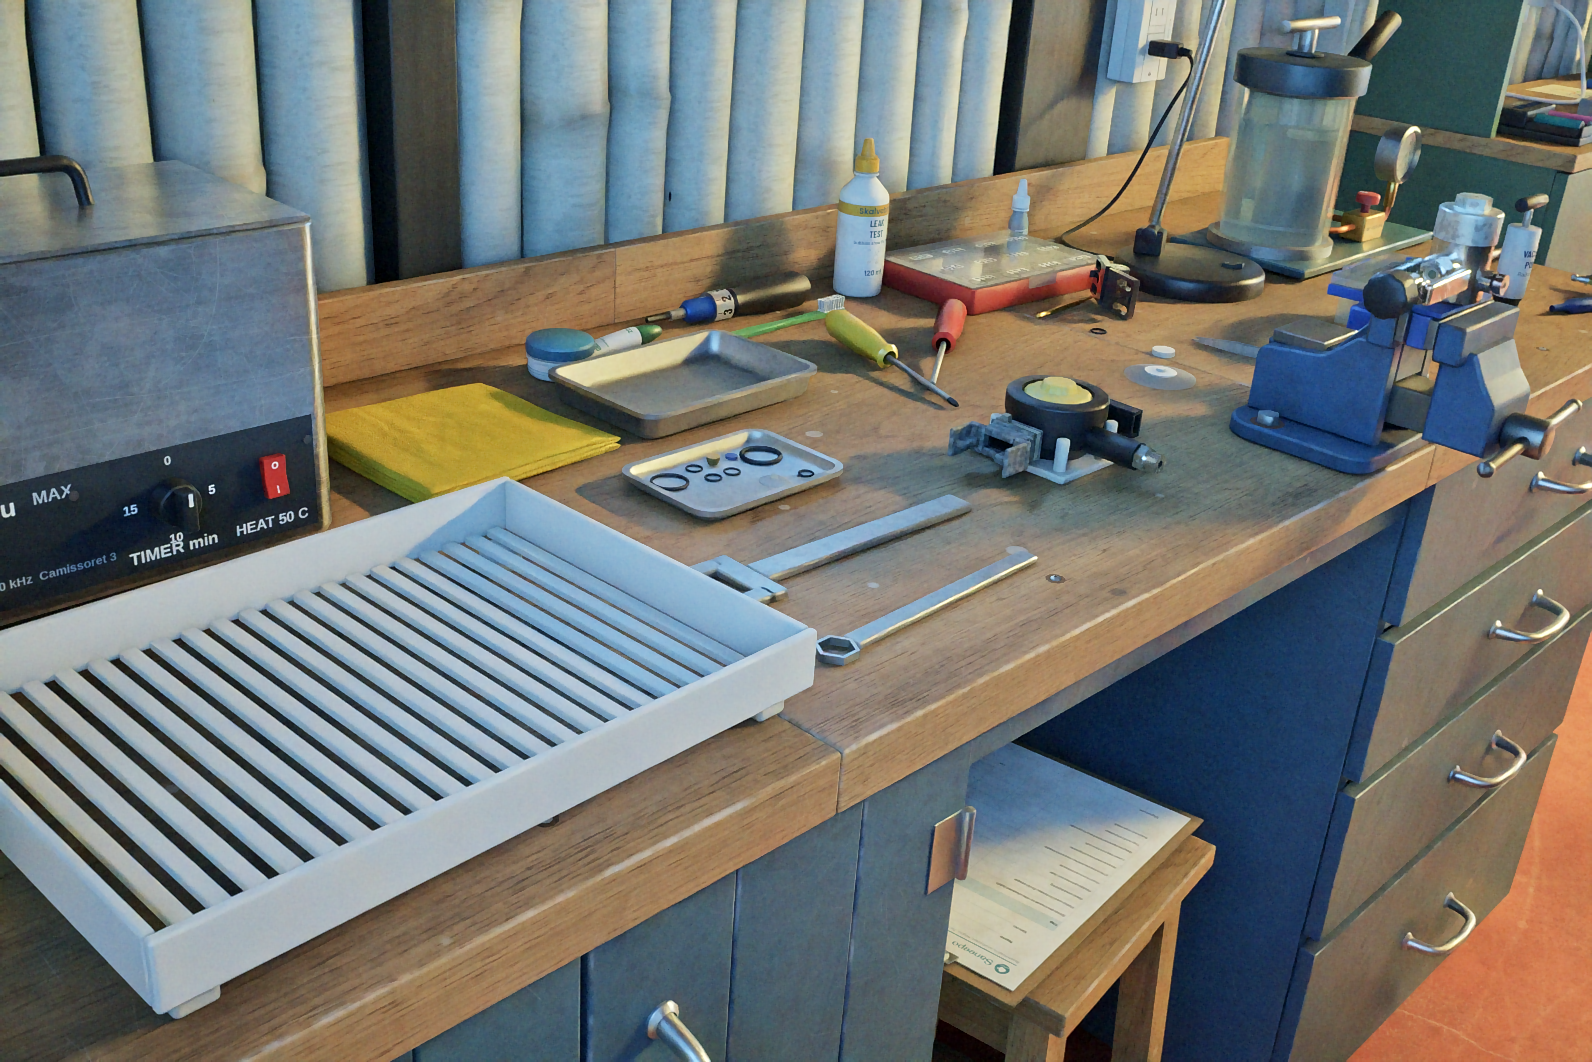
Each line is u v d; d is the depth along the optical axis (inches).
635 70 54.48
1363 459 46.70
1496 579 60.85
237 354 34.38
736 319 56.96
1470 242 44.70
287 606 33.67
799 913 33.17
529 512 37.31
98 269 31.57
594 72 52.92
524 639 33.18
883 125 64.60
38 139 43.77
